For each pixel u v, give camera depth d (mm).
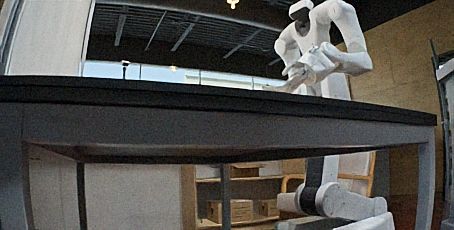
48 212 2300
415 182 3890
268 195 3337
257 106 368
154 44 7828
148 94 315
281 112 382
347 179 2503
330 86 1242
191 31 7499
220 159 1726
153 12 6431
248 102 364
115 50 7333
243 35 7921
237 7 4712
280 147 409
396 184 4279
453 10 2994
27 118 264
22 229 237
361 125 458
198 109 344
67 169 2468
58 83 275
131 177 2729
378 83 4786
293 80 784
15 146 252
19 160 252
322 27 1300
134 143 311
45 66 606
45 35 572
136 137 313
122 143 306
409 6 3914
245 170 2886
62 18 712
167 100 323
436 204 2585
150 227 2722
